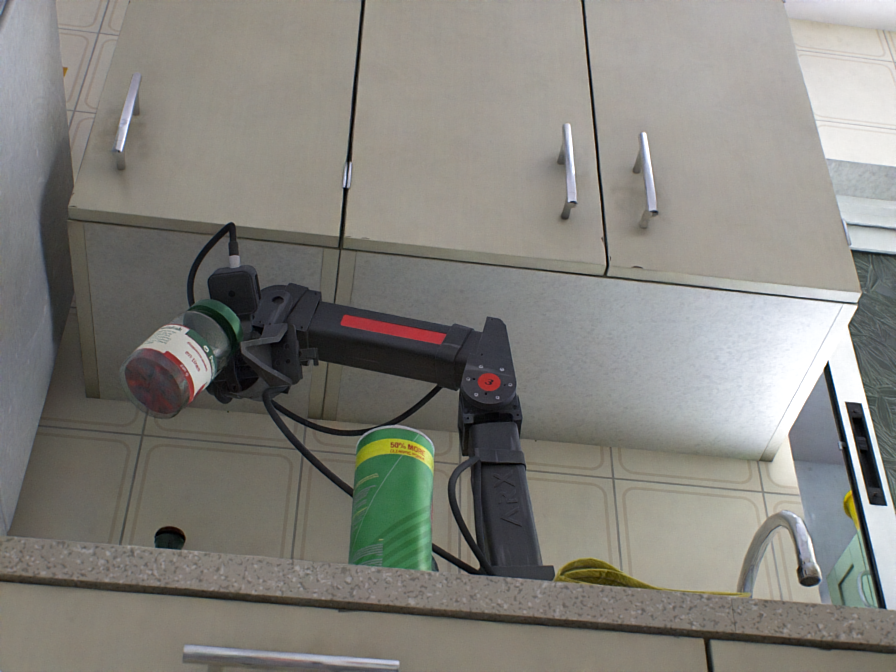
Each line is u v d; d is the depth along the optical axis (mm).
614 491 1684
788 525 1372
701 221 1549
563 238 1497
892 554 1819
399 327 1412
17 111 1294
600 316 1539
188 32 1647
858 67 2386
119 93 1553
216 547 1549
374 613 907
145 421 1653
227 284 1331
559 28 1765
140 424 1649
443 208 1501
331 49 1665
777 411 1670
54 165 1488
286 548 1561
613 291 1507
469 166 1555
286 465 1639
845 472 3508
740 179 1610
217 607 893
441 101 1628
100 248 1463
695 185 1591
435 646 897
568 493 1672
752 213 1571
